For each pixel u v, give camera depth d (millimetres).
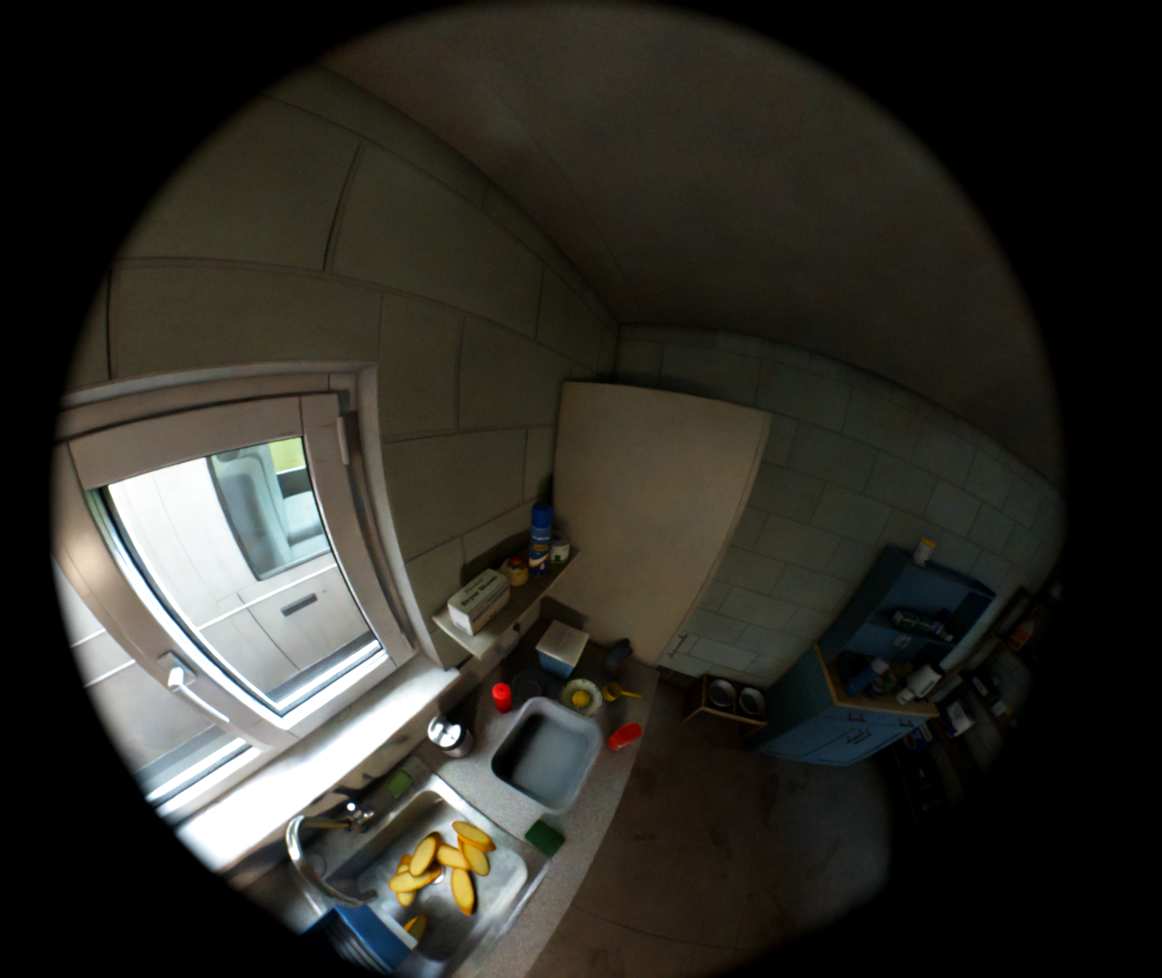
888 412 438
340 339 182
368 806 197
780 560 871
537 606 980
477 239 265
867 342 325
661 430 576
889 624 469
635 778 806
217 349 68
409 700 417
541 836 246
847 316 293
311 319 142
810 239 167
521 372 504
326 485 279
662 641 759
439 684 484
